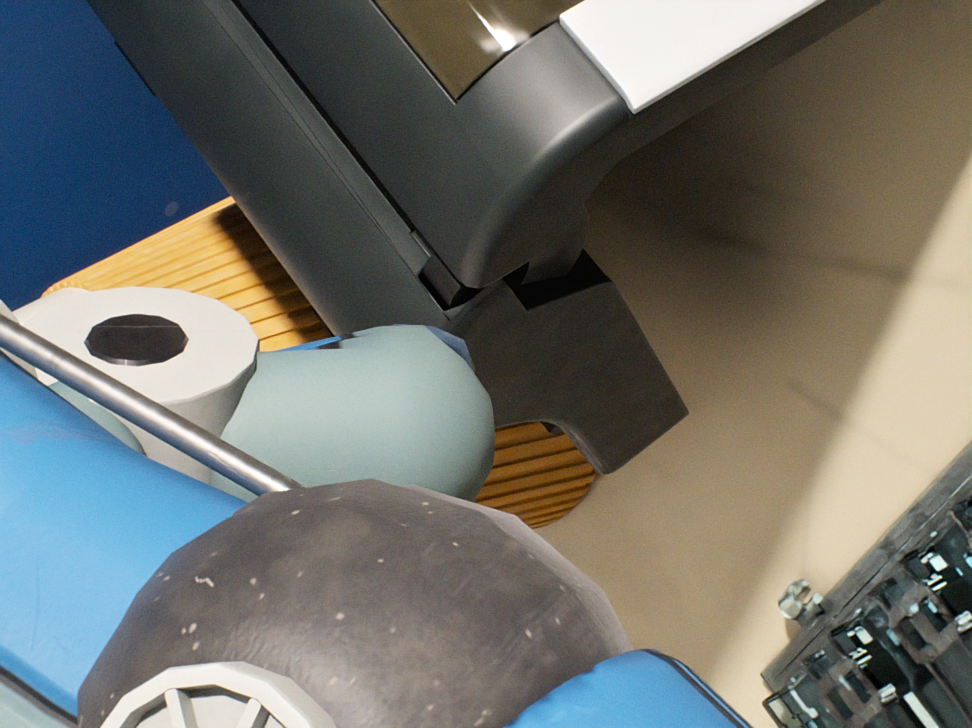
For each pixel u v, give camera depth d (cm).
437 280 32.0
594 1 30.4
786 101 40.0
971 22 36.0
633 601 48.9
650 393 39.3
